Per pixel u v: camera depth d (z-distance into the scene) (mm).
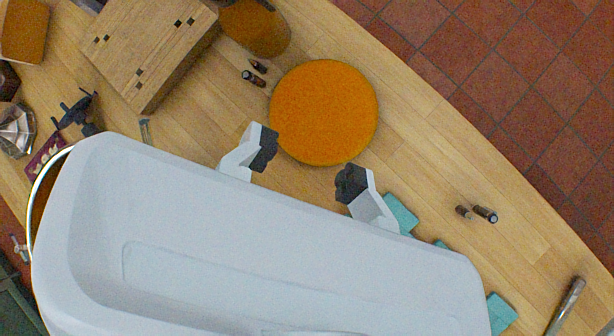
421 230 494
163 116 545
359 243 148
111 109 560
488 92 1252
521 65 1226
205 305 102
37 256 77
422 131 488
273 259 122
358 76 473
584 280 442
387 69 491
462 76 1264
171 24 501
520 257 473
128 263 97
